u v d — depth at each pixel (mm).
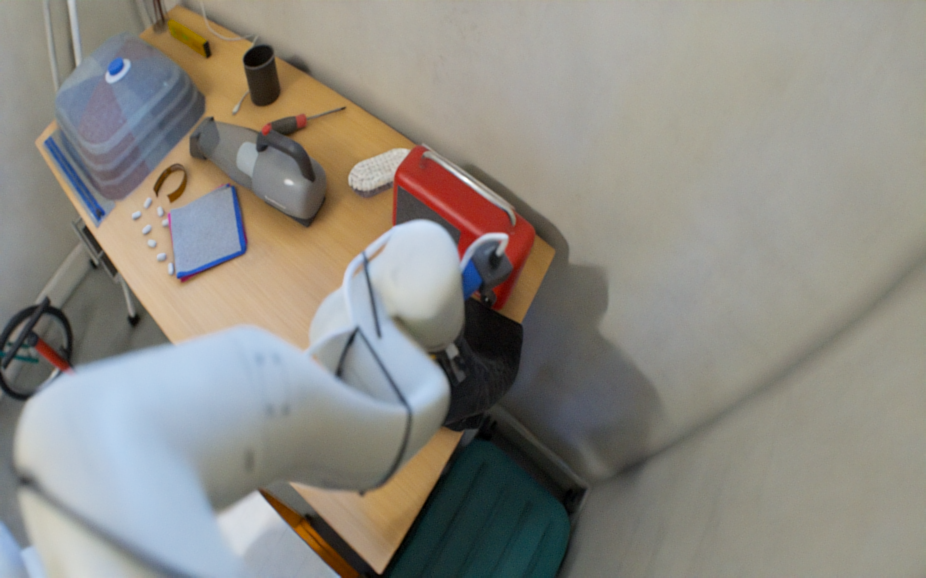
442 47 739
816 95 328
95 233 844
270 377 238
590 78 581
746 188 483
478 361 687
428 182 694
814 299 468
